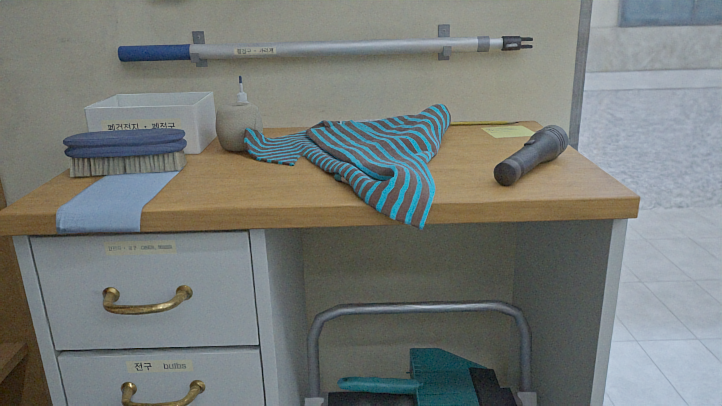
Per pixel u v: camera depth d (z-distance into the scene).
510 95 1.052
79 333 0.748
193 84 1.041
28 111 1.054
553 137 0.788
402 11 1.003
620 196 0.674
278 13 1.002
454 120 1.066
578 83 1.096
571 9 1.004
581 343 0.817
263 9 1.000
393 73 1.038
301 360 1.075
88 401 0.782
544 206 0.675
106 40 1.014
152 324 0.744
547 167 0.788
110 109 0.876
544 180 0.735
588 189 0.699
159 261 0.715
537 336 1.023
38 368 1.194
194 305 0.736
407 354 1.230
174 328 0.747
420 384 0.955
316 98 1.051
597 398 0.788
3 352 1.139
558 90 1.050
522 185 0.719
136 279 0.723
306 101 1.053
